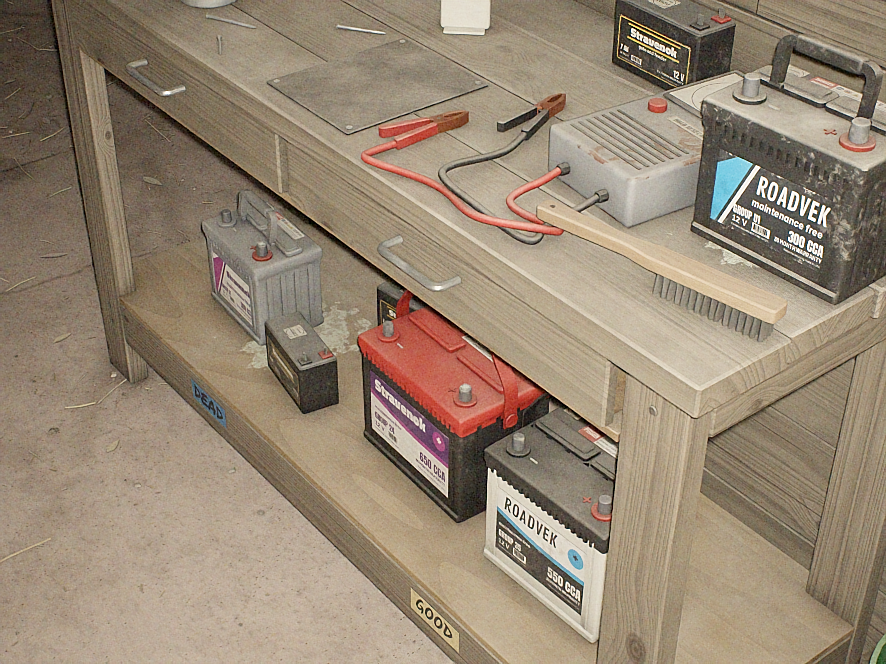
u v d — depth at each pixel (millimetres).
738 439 2124
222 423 2387
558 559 1892
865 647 2066
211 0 2003
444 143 1686
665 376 1335
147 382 2697
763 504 2132
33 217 3187
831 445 1975
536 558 1934
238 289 2450
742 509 2175
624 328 1380
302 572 2292
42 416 2613
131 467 2499
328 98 1772
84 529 2371
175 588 2262
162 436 2568
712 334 1372
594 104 1771
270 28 1954
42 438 2562
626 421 1476
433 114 1748
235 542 2348
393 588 2083
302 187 1835
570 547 1859
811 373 1510
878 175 1333
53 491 2447
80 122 2410
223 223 2466
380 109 1748
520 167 1640
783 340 1365
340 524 2151
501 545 1993
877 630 2033
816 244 1395
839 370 1905
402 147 1672
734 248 1478
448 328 2141
